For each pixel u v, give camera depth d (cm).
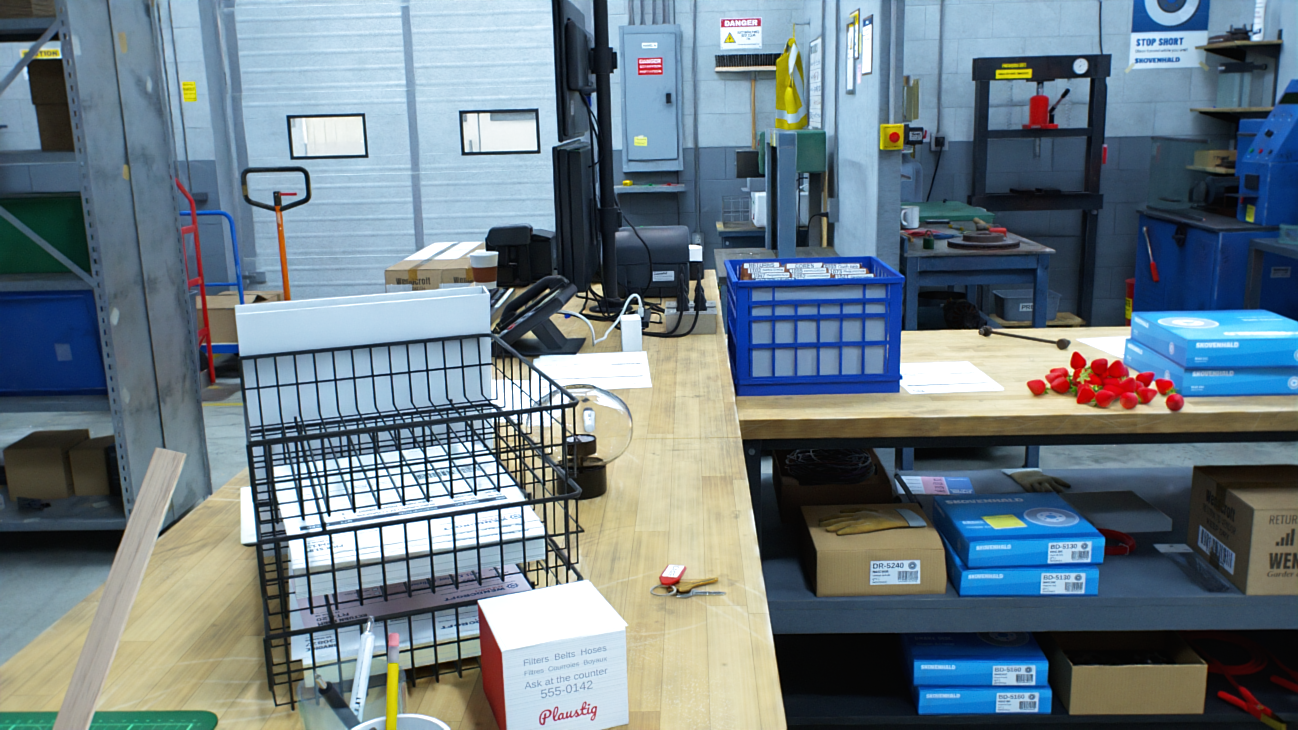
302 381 123.0
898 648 281.2
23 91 702.7
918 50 680.3
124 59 375.8
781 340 255.0
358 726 73.8
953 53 680.0
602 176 273.4
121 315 370.7
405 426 91.6
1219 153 666.5
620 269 294.8
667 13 674.9
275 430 122.0
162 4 688.3
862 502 292.5
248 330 119.0
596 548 129.1
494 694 92.3
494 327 263.2
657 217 707.8
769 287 255.3
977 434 237.7
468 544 97.9
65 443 400.8
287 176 733.1
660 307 279.7
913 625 249.1
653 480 152.1
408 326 124.9
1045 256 429.8
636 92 680.2
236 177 734.4
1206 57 676.0
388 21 714.7
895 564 248.2
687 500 144.0
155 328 394.0
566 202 248.6
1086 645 275.3
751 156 550.2
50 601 350.8
